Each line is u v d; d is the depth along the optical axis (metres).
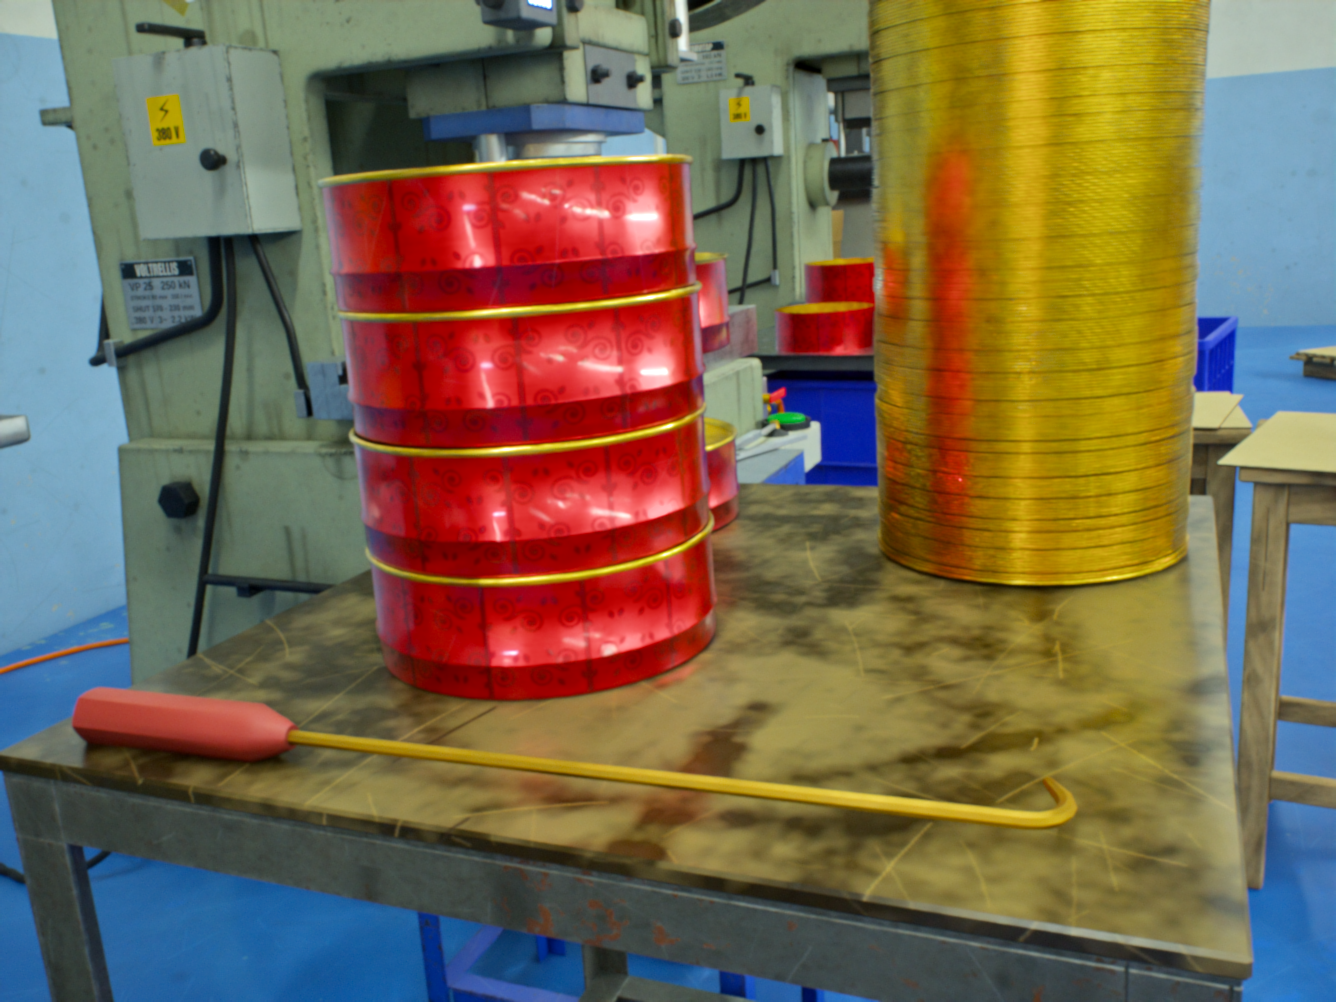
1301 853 1.556
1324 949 1.365
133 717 0.505
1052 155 0.583
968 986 0.367
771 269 3.041
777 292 3.050
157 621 1.698
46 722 2.259
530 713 0.523
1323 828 1.611
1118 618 0.587
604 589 0.530
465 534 0.519
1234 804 0.410
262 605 1.615
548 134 1.507
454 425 0.509
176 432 1.673
